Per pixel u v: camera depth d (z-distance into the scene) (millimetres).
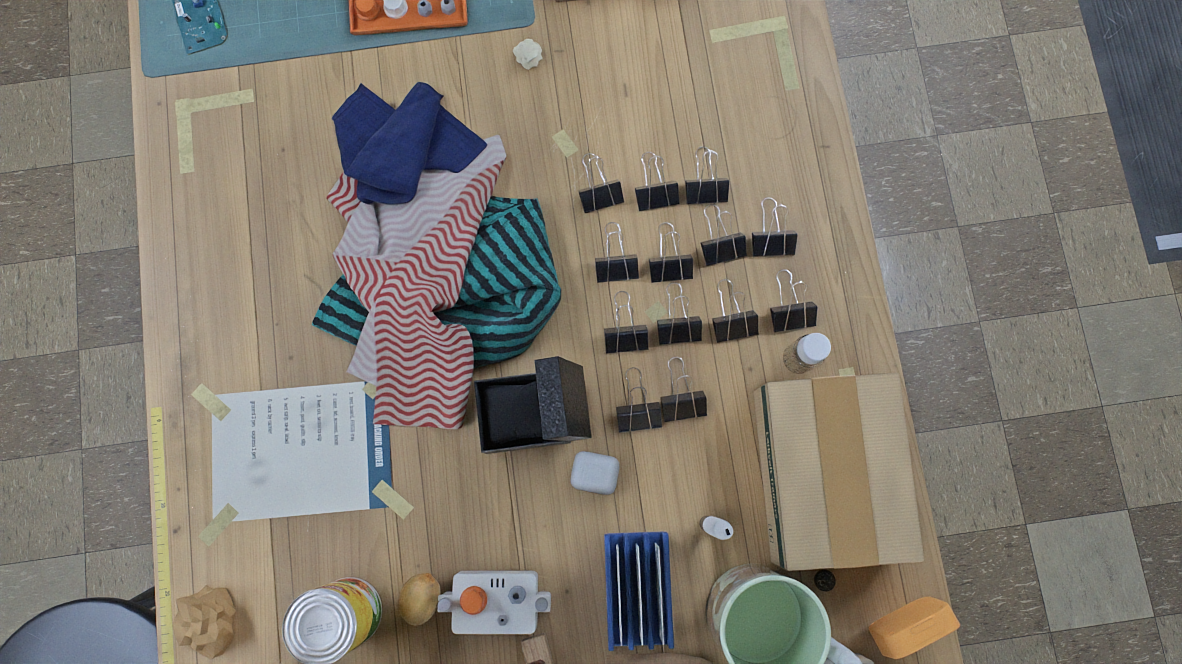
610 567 932
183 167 1051
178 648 949
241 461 985
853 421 901
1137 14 2046
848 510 885
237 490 980
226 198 1044
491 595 922
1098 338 1909
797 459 896
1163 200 1961
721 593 887
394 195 1033
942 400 1888
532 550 965
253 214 1040
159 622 955
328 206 1041
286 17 1085
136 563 1842
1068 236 1953
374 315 985
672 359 1003
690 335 995
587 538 967
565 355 1005
